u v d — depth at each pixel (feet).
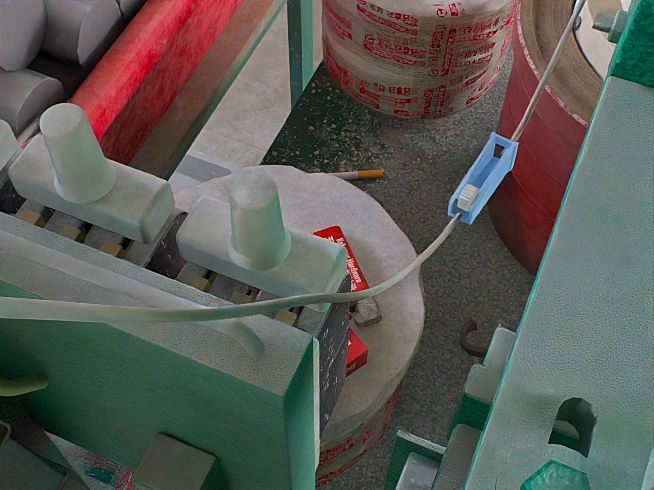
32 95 2.199
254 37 3.330
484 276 2.500
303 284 1.081
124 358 1.021
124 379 1.094
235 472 1.248
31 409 1.482
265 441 1.059
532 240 2.367
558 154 2.056
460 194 1.529
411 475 1.686
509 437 0.886
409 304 1.933
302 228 2.040
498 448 0.880
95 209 1.147
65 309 0.514
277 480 1.187
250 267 1.086
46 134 1.049
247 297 1.123
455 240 2.567
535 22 2.051
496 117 2.829
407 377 2.327
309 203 2.079
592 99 1.921
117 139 2.716
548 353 0.931
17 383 1.148
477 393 1.067
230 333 0.897
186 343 0.935
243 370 0.918
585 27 1.972
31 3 2.197
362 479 2.172
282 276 1.087
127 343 0.971
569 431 1.043
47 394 1.340
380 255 2.001
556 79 1.948
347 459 2.203
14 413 1.426
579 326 0.947
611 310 0.956
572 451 0.870
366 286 1.917
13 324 1.100
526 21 2.048
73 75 2.384
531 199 2.270
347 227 2.043
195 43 3.034
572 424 0.969
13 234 1.009
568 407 0.935
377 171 2.668
